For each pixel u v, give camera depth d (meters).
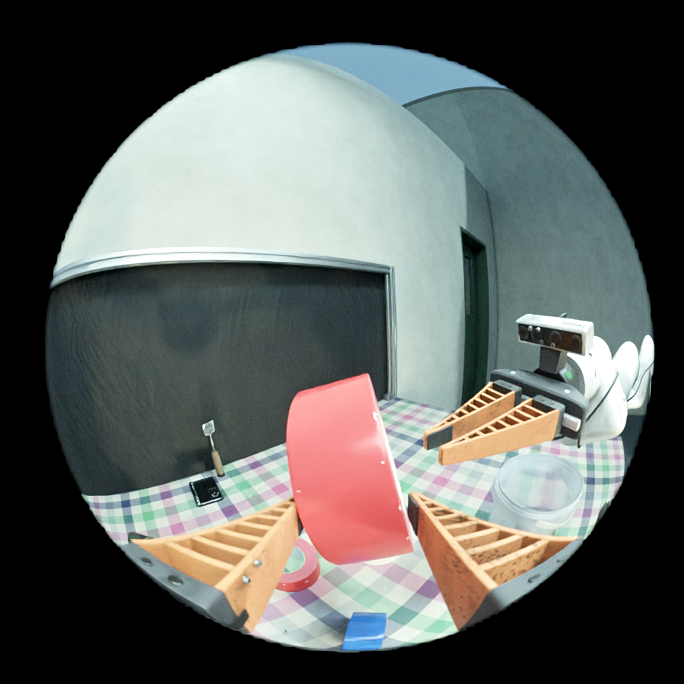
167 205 0.573
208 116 0.550
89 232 0.375
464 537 0.062
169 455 0.612
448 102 2.698
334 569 0.377
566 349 0.173
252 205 0.787
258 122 0.711
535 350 2.852
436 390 1.900
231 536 0.064
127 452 0.504
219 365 0.737
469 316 2.736
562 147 1.580
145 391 0.564
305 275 0.943
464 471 0.675
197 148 0.581
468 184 2.340
